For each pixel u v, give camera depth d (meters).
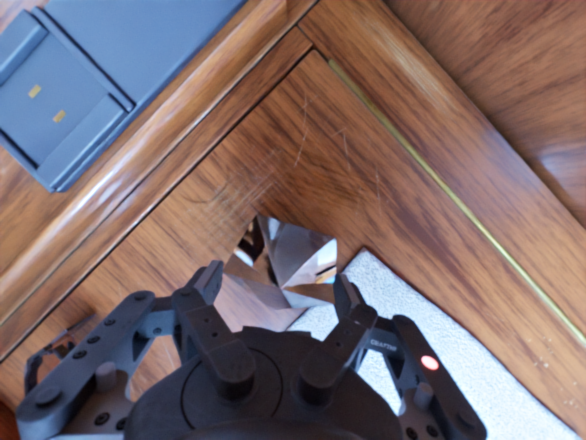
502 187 0.224
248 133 0.222
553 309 0.230
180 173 0.225
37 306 0.237
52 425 0.063
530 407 0.234
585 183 0.198
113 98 0.204
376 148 0.222
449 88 0.217
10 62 0.203
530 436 0.237
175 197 0.227
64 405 0.065
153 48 0.208
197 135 0.223
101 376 0.074
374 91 0.218
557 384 0.238
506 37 0.165
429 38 0.210
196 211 0.228
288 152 0.223
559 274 0.229
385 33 0.214
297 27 0.215
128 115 0.213
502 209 0.225
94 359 0.078
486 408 0.236
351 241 0.229
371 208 0.226
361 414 0.075
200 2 0.204
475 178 0.223
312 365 0.080
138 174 0.223
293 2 0.213
